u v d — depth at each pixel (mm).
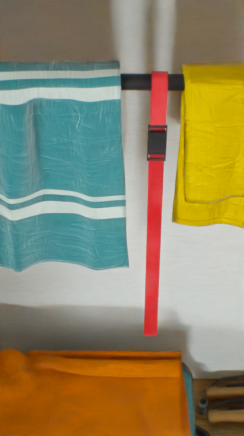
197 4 2037
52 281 2495
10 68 1703
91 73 1700
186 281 2496
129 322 2582
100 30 2072
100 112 1732
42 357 2401
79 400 2328
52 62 1712
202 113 1725
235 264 2463
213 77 1696
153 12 2047
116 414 2300
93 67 1706
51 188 1855
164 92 1716
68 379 2373
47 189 1857
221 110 1719
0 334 2606
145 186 2317
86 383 2365
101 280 2493
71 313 2562
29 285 2503
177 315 2567
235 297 2530
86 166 1799
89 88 1698
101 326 2590
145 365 2377
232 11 2047
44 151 1805
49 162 1819
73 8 2041
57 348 2639
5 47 2095
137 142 2242
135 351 2416
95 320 2577
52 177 1840
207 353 2652
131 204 2348
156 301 2016
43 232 1911
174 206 1914
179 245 2425
